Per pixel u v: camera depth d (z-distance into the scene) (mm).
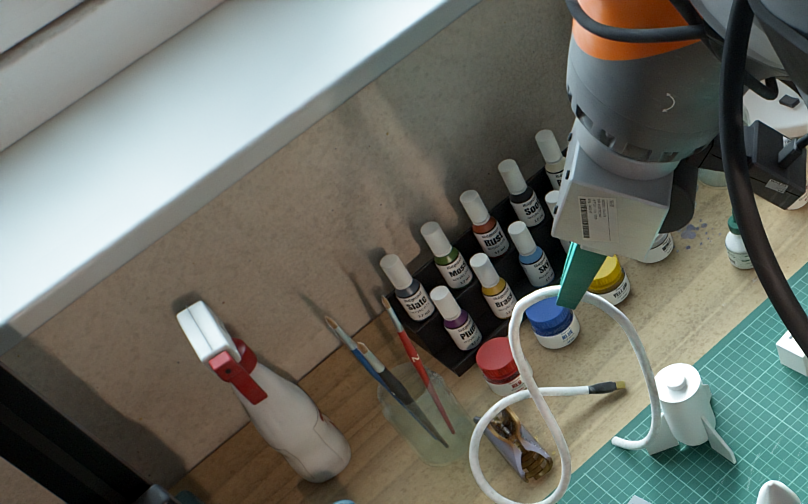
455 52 1072
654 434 944
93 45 985
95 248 881
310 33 998
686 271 1113
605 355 1070
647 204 689
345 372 1115
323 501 1029
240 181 976
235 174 927
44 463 686
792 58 231
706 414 949
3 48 948
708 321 1072
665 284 1108
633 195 687
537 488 997
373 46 971
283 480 1051
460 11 1008
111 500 733
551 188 1167
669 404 919
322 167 1028
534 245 1091
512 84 1142
